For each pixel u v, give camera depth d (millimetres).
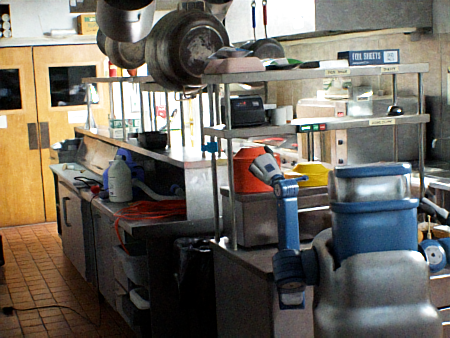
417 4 6554
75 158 7331
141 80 5590
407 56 7020
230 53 3729
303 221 3761
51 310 5965
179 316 4473
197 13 3996
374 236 2502
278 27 6908
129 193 5168
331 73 3738
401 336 2485
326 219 3804
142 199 5230
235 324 3721
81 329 5478
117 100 9634
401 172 2504
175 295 4289
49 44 9290
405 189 2520
